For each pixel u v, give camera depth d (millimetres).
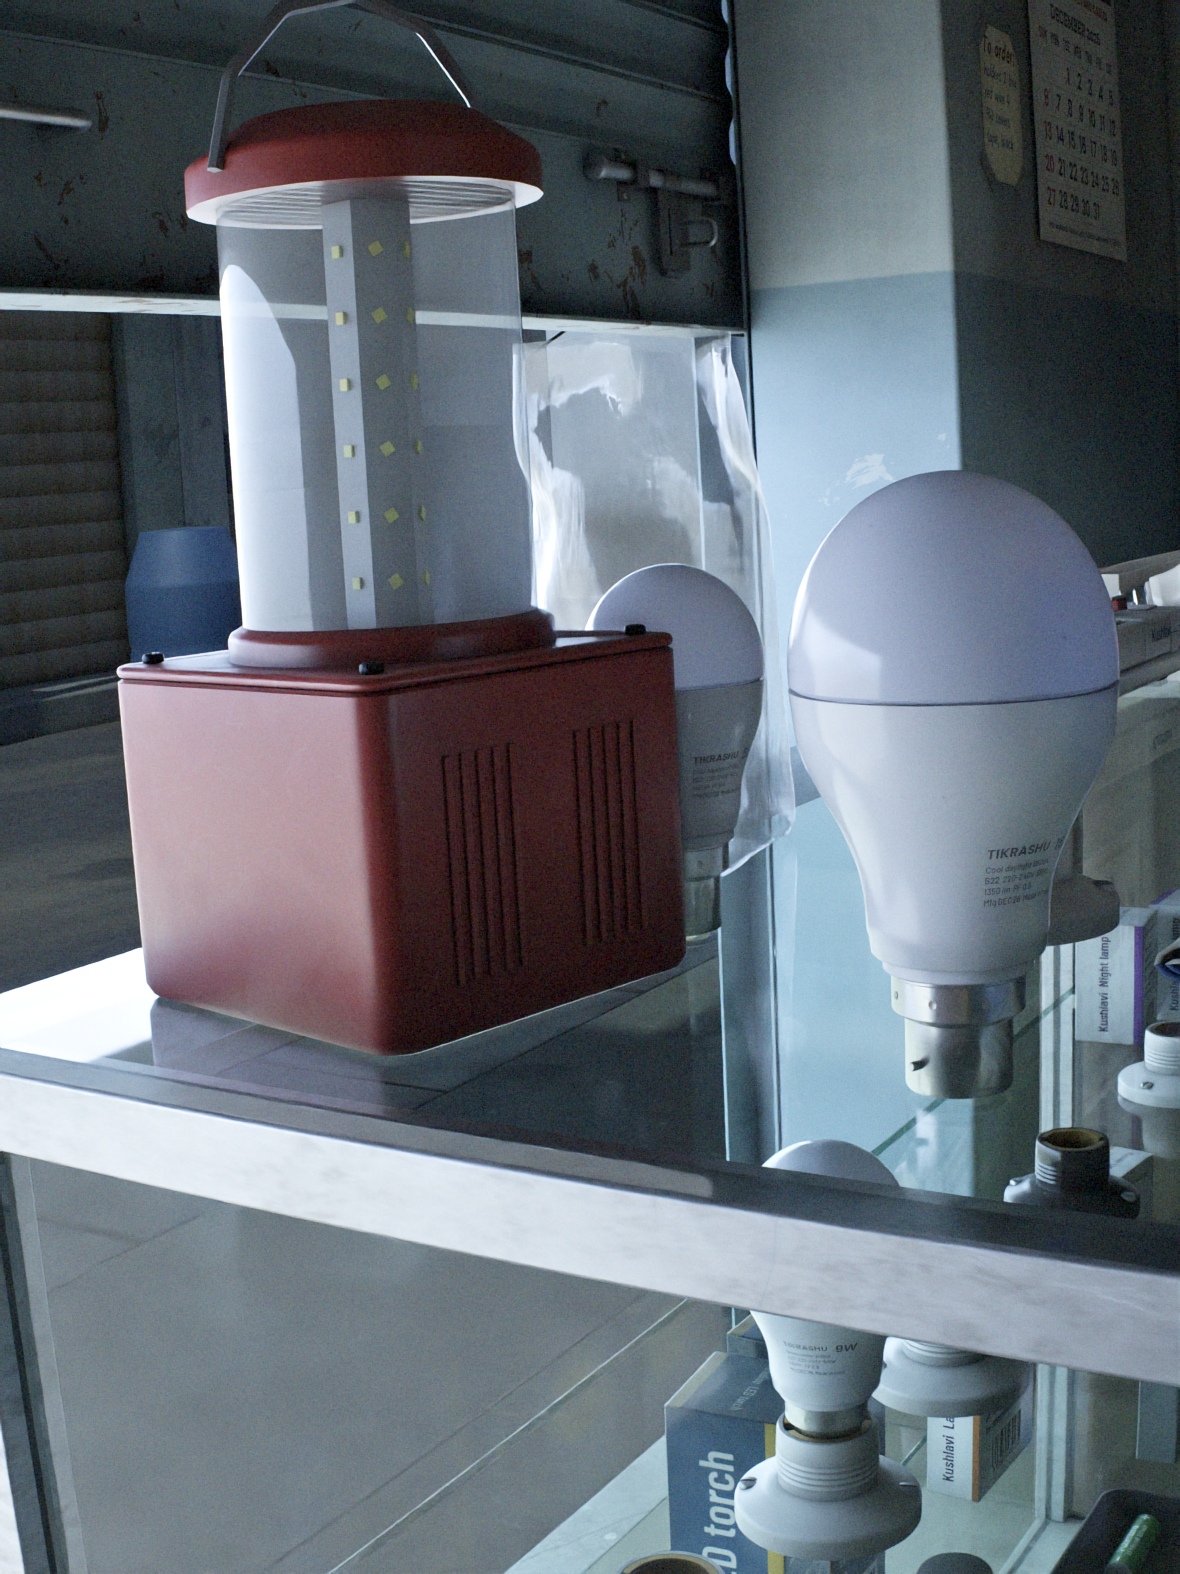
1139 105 2380
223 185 436
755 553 2013
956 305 1853
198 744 463
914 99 1831
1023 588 346
